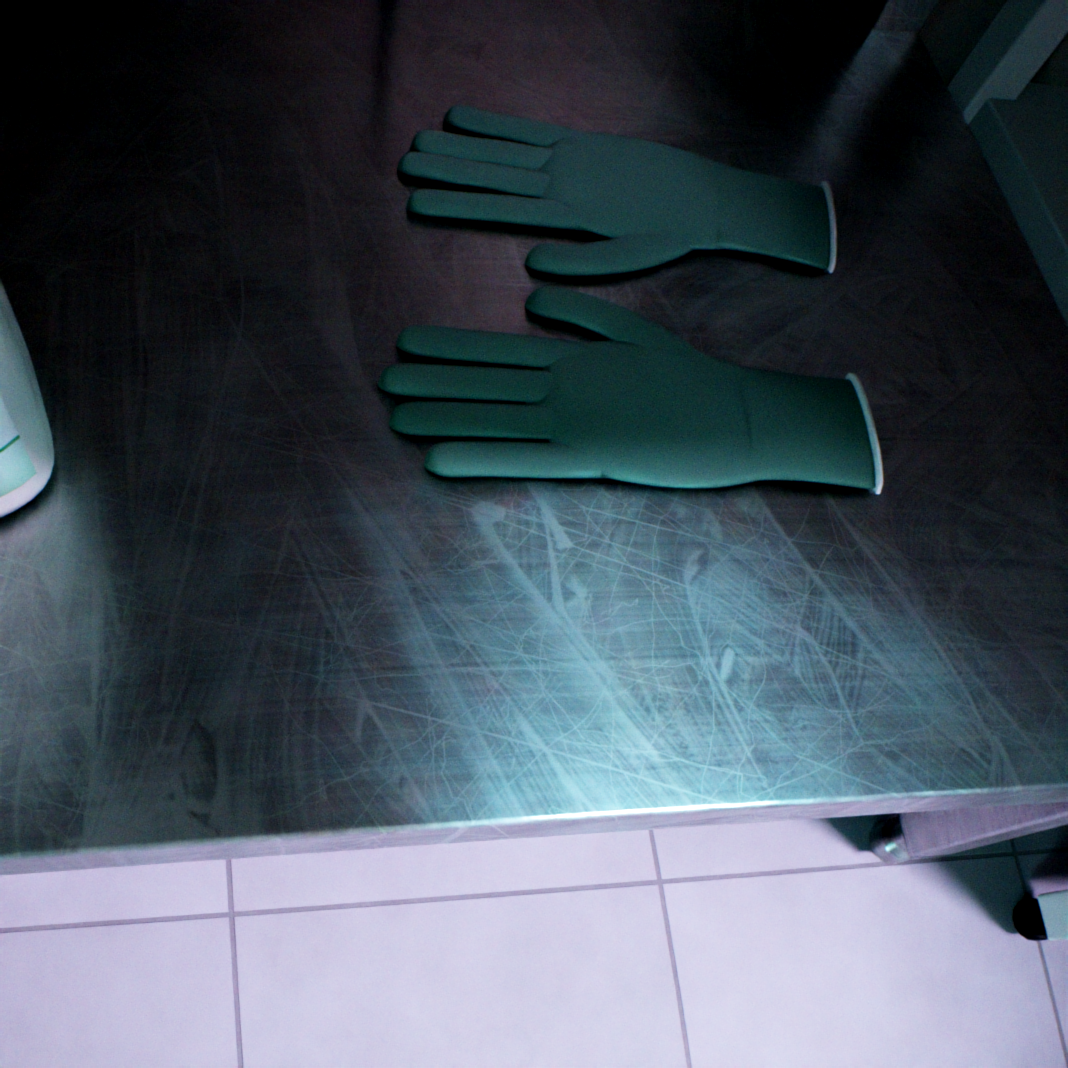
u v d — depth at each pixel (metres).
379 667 0.286
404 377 0.310
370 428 0.311
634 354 0.315
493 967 0.461
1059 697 0.291
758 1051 0.453
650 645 0.291
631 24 0.384
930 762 0.283
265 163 0.348
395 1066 0.447
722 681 0.288
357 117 0.358
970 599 0.301
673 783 0.278
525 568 0.297
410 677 0.285
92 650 0.285
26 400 0.263
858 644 0.294
